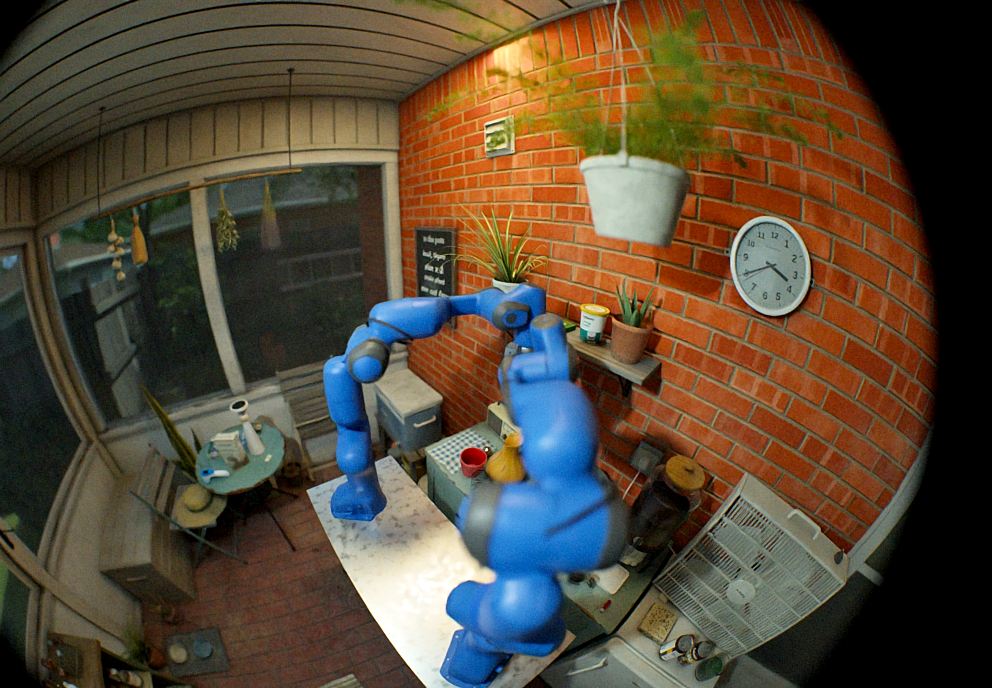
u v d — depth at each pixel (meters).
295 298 3.990
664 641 0.379
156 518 1.095
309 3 0.480
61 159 0.536
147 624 0.696
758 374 0.448
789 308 0.324
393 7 0.576
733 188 0.400
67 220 0.739
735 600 0.276
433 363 2.031
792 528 0.207
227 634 0.886
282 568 1.398
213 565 1.292
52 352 0.825
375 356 0.700
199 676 0.559
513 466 1.050
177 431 1.570
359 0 0.513
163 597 0.882
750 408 0.473
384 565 0.808
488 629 0.285
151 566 0.825
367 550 0.859
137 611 0.718
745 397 0.489
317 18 0.576
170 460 1.421
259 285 3.650
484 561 0.279
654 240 0.378
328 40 0.745
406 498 1.077
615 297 0.834
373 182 2.180
